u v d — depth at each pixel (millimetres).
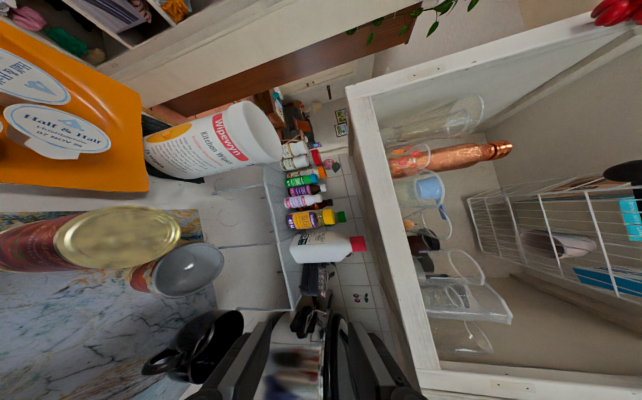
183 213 273
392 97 267
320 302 572
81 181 157
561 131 300
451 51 1328
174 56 716
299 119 3722
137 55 735
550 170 329
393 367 55
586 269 245
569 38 186
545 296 350
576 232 243
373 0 607
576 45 210
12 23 581
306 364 283
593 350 230
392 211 231
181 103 1142
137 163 203
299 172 410
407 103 289
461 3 1149
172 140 208
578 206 234
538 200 289
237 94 1126
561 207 254
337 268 555
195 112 1250
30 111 123
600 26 178
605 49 215
